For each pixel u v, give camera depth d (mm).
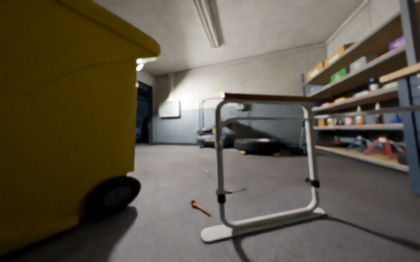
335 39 1796
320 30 1762
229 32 1763
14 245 325
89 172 469
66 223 397
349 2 1375
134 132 605
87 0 475
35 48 381
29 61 371
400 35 961
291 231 395
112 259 320
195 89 2732
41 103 393
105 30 526
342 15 1533
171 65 2616
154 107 3036
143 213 497
